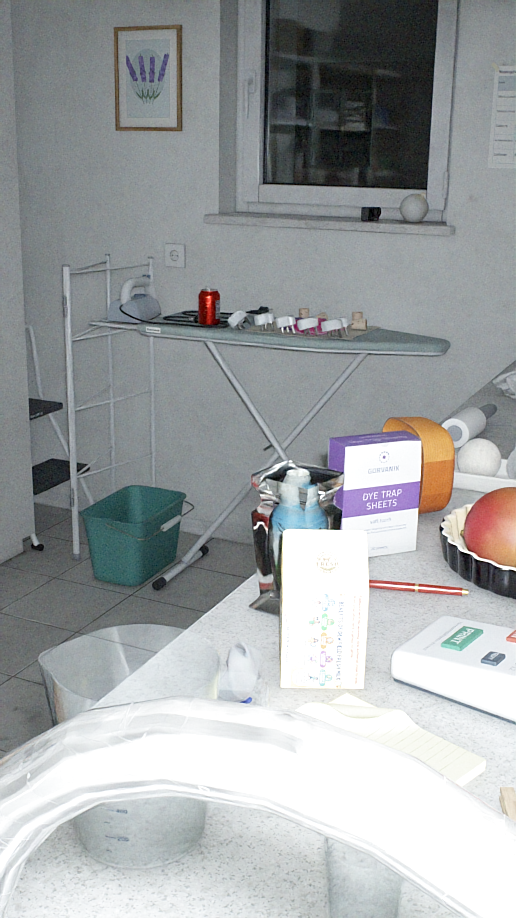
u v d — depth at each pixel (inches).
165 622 122.40
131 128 138.25
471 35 117.07
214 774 8.72
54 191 147.00
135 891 27.45
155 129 136.74
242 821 30.44
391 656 40.64
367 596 36.95
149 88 135.87
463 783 32.34
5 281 127.70
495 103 117.86
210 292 119.65
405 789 8.18
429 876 8.03
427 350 113.10
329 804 8.29
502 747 34.50
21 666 111.33
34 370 153.45
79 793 9.52
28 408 135.63
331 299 132.92
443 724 35.84
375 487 49.45
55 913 26.59
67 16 138.84
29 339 155.80
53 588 131.20
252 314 138.40
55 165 145.80
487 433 73.41
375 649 41.19
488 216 121.56
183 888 27.61
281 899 27.26
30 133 146.23
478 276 123.91
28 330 151.69
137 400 150.10
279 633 40.55
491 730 35.51
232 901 27.16
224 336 117.85
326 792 8.30
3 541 134.74
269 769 8.49
